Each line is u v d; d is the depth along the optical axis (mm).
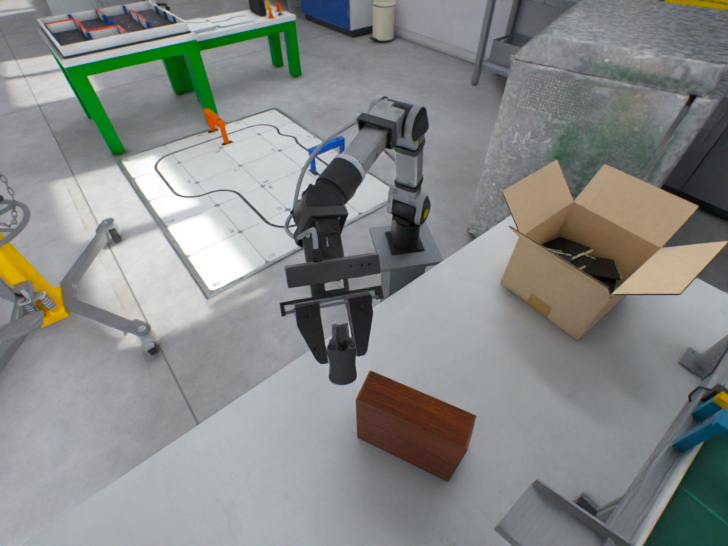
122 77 3593
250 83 3468
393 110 631
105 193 2322
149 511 538
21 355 1556
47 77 3610
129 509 539
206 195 2288
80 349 1573
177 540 514
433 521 526
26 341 1602
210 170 2475
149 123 2947
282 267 1883
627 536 403
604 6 1533
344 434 608
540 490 467
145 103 3196
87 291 1787
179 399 1422
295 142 2714
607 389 655
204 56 3968
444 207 2198
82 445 1312
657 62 1161
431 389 658
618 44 1216
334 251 534
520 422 618
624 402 639
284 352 1555
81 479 1239
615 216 746
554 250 784
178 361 1531
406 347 716
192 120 2975
